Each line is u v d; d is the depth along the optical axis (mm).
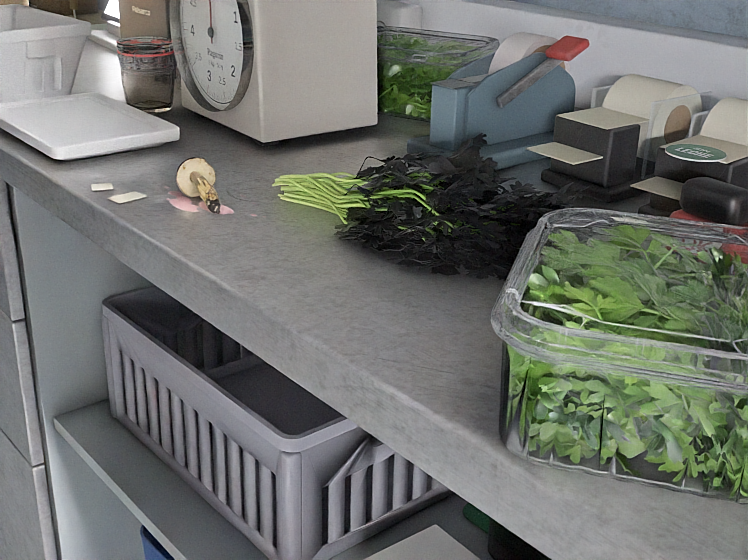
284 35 955
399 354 577
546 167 951
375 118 1052
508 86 945
